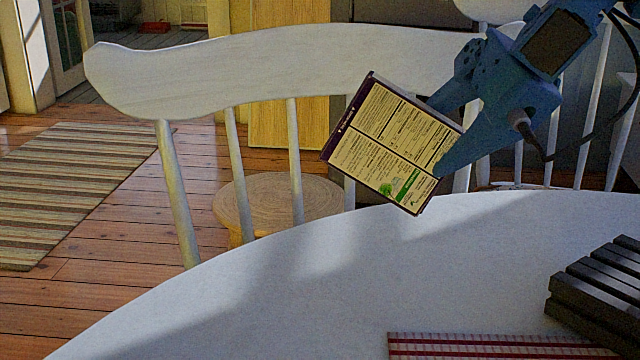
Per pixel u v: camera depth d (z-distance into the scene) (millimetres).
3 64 3263
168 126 810
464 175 938
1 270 1983
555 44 366
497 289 600
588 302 521
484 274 623
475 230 703
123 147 2902
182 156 2826
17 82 3273
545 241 682
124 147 2902
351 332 541
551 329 546
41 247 2098
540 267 635
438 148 450
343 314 563
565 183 2593
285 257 649
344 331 542
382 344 527
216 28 3032
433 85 900
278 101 2861
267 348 521
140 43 4837
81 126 3151
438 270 629
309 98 2843
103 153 2836
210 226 2247
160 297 585
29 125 3177
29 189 2497
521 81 382
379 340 531
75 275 1960
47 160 2760
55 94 3566
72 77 3710
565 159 2698
